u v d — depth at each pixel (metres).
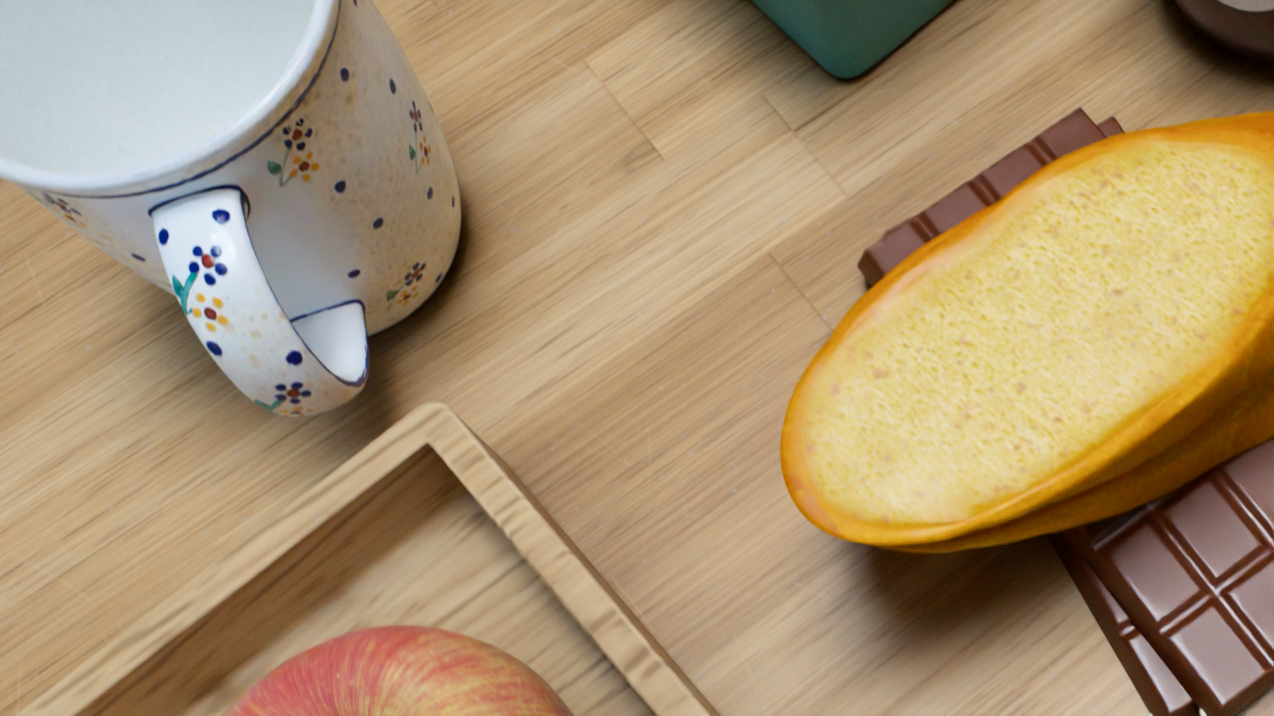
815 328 0.365
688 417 0.358
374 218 0.317
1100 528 0.332
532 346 0.364
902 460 0.271
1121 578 0.329
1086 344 0.279
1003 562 0.346
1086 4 0.393
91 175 0.269
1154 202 0.288
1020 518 0.312
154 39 0.332
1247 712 0.336
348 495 0.315
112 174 0.269
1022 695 0.337
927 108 0.383
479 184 0.377
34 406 0.359
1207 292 0.283
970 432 0.273
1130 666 0.335
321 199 0.301
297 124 0.284
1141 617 0.329
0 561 0.348
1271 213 0.287
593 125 0.382
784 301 0.367
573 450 0.355
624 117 0.383
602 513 0.351
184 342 0.364
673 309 0.366
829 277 0.369
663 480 0.353
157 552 0.348
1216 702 0.321
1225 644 0.324
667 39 0.390
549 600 0.338
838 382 0.276
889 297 0.281
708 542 0.348
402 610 0.337
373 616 0.337
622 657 0.304
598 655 0.334
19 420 0.358
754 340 0.364
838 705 0.337
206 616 0.309
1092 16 0.391
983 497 0.270
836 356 0.277
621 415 0.358
